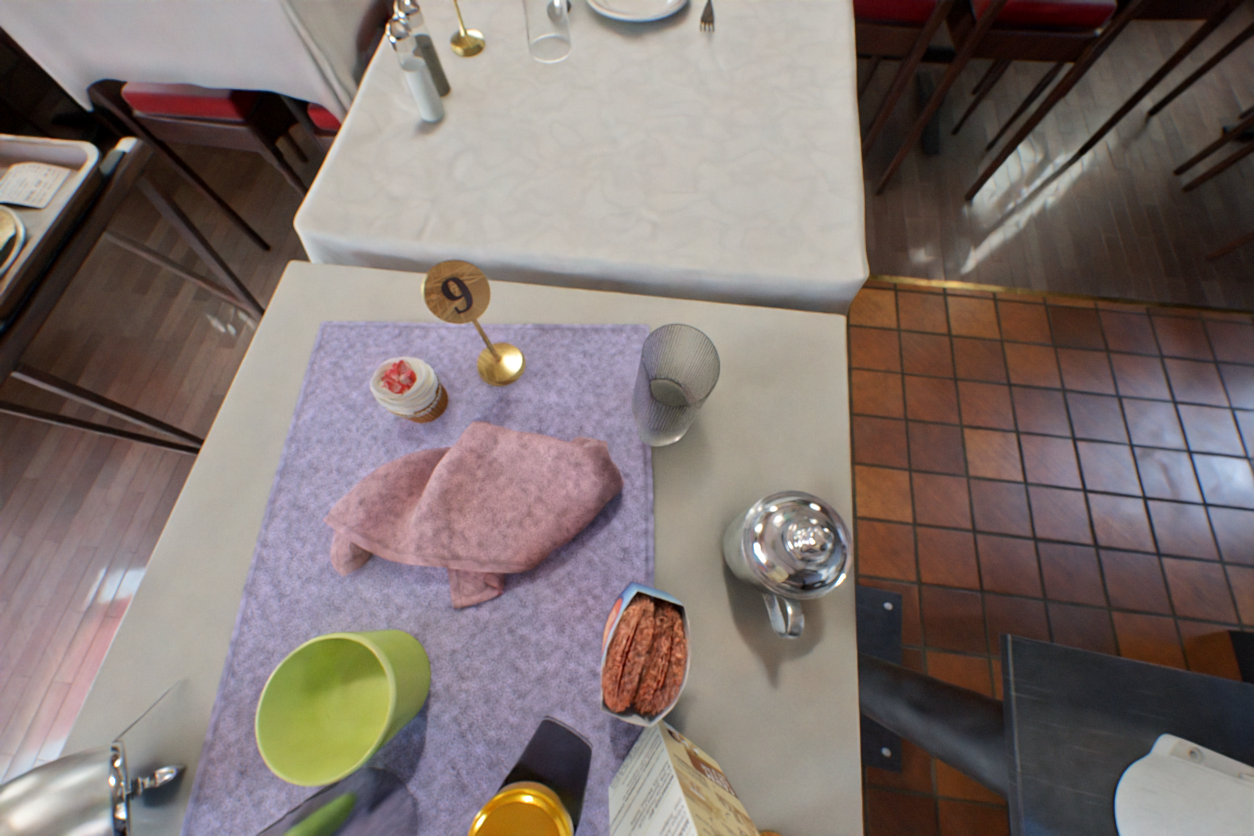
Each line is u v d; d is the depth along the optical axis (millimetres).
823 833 274
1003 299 1296
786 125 475
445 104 493
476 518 302
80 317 1315
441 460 314
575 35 529
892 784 913
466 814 276
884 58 1394
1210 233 1363
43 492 1140
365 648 301
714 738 291
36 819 217
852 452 1150
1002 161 1287
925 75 1582
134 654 313
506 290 410
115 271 1369
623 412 364
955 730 505
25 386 1242
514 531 297
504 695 297
